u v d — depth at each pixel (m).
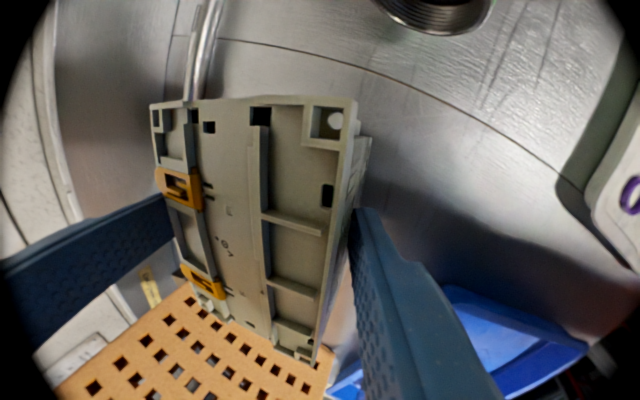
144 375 0.089
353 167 0.057
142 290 0.225
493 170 0.097
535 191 0.090
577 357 0.074
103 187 0.137
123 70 0.112
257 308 0.082
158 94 0.158
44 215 0.098
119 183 0.154
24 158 0.069
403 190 0.121
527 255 0.103
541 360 0.104
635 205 0.055
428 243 0.126
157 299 0.263
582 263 0.086
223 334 0.157
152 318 0.127
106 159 0.131
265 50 0.117
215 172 0.060
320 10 0.097
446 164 0.106
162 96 0.163
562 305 0.100
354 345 0.196
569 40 0.053
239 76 0.130
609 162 0.057
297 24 0.104
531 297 0.109
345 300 0.171
